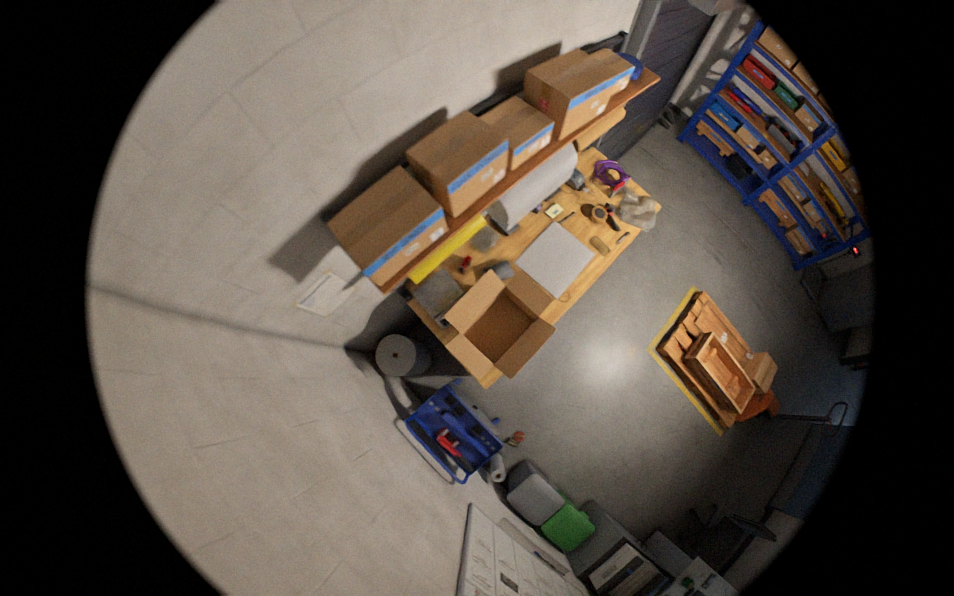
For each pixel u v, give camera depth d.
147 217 0.403
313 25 0.411
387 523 0.804
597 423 2.450
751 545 1.839
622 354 2.589
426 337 2.667
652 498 2.242
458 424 1.724
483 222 1.338
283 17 0.351
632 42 1.265
